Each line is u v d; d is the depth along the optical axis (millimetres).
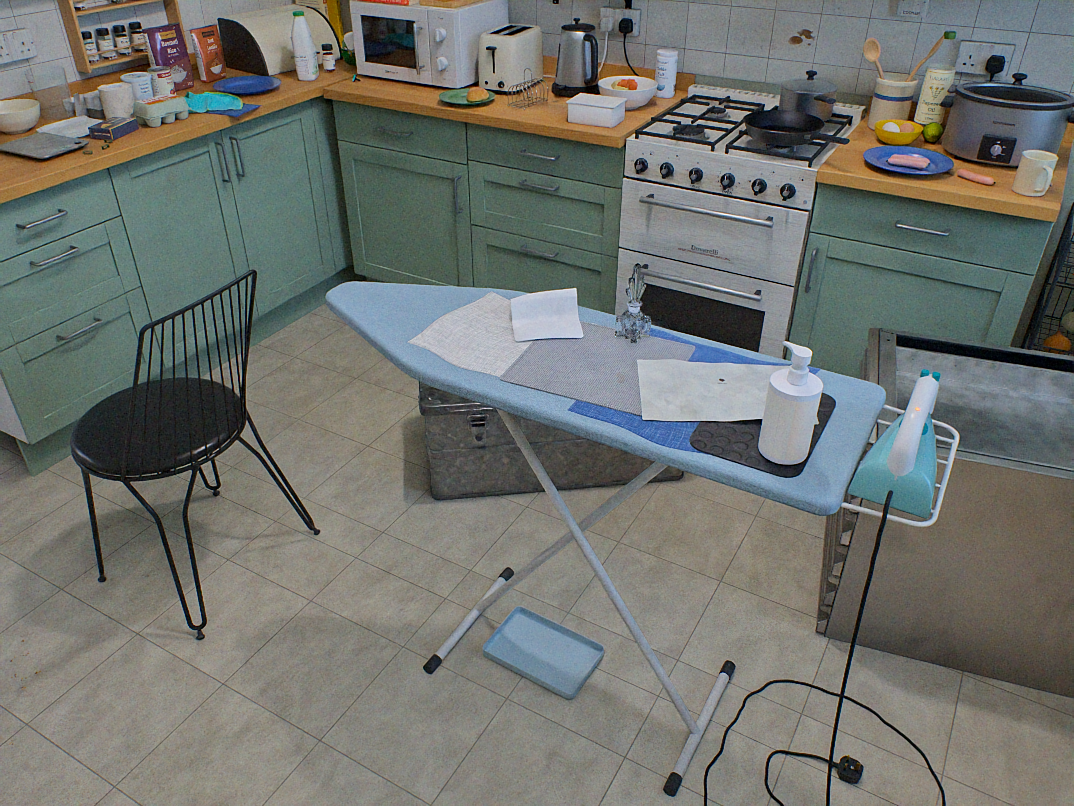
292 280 3375
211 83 3184
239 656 2115
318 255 3465
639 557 2395
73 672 2077
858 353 2622
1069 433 1989
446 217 3187
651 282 2841
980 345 2156
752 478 1300
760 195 2520
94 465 2014
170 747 1907
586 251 2936
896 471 1222
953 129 2405
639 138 2665
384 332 1677
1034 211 2148
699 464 1334
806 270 2569
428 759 1880
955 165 2390
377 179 3268
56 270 2508
